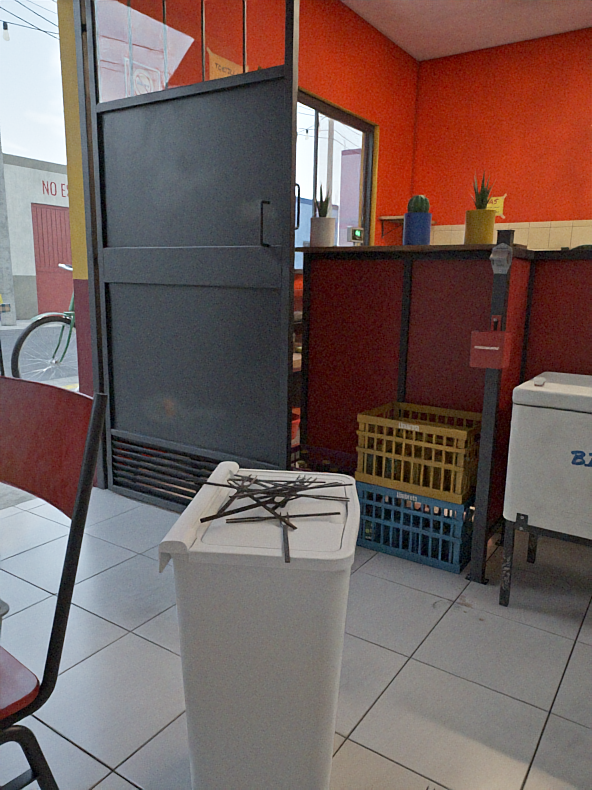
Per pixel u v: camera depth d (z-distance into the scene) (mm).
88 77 2460
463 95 4804
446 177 4970
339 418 2621
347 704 1417
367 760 1257
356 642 1656
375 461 2152
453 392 2319
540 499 1732
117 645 1625
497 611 1827
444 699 1442
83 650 1603
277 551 926
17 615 1761
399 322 2399
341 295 2526
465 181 4891
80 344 2719
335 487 1214
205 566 929
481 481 1934
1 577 1976
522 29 4317
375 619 1769
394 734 1329
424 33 4401
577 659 1607
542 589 1963
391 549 2166
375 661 1576
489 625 1752
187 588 942
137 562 2090
